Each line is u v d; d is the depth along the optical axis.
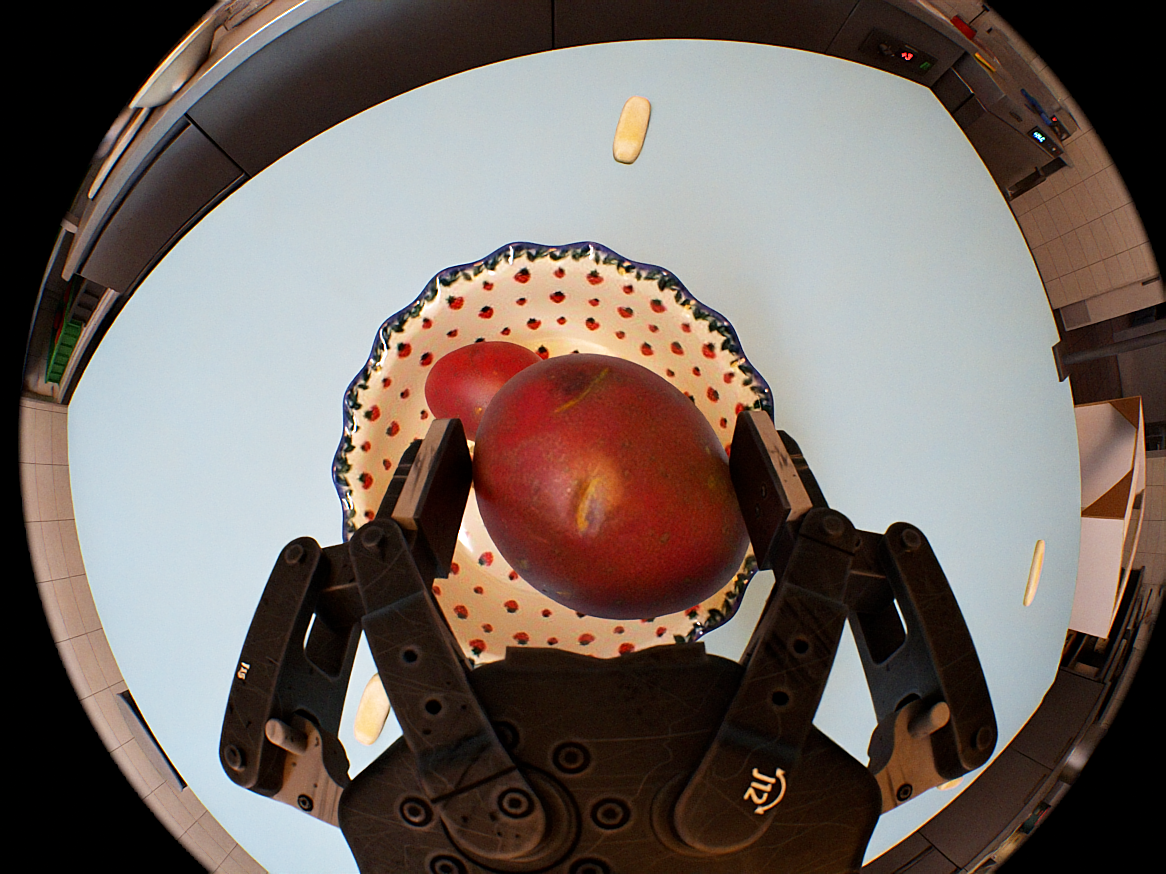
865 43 0.427
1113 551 0.333
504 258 0.239
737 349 0.248
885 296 0.348
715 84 0.349
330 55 0.298
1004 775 0.514
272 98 0.307
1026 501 0.356
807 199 0.347
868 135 0.361
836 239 0.347
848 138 0.357
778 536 0.088
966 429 0.349
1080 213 0.656
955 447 0.347
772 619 0.057
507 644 0.250
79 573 0.392
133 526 0.283
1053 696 0.630
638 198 0.335
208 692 0.282
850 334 0.342
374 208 0.321
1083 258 0.801
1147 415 0.896
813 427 0.336
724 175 0.342
